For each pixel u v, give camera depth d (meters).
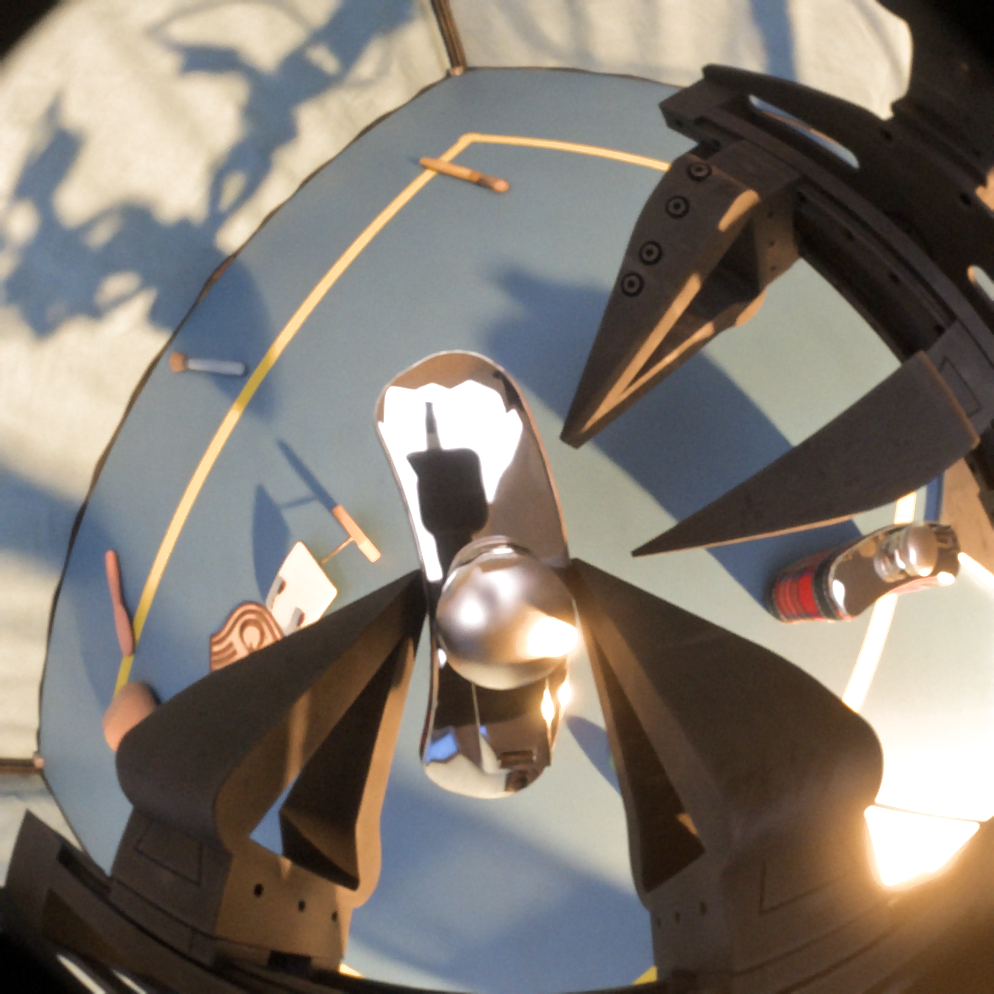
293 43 0.293
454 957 0.184
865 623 0.210
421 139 0.460
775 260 0.088
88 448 0.377
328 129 0.450
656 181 0.355
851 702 0.196
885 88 0.189
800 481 0.065
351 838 0.056
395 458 0.088
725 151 0.071
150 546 0.336
